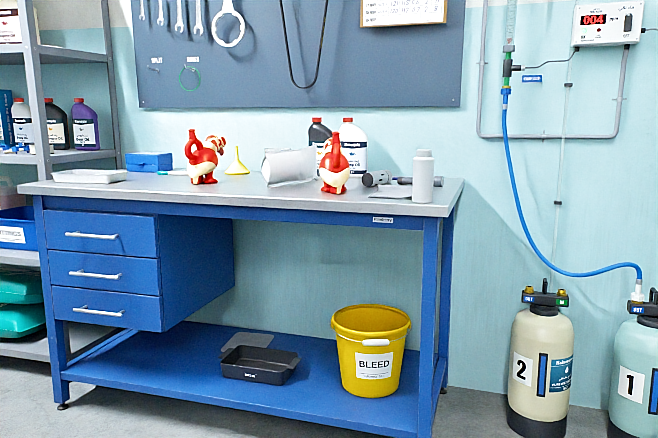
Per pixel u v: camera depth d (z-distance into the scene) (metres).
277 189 1.809
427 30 2.025
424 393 1.644
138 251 1.865
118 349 2.273
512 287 2.128
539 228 2.056
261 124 2.319
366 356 1.826
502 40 1.972
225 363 2.059
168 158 2.358
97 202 1.889
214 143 1.974
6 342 2.453
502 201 2.078
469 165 2.089
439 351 2.183
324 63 2.166
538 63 1.951
